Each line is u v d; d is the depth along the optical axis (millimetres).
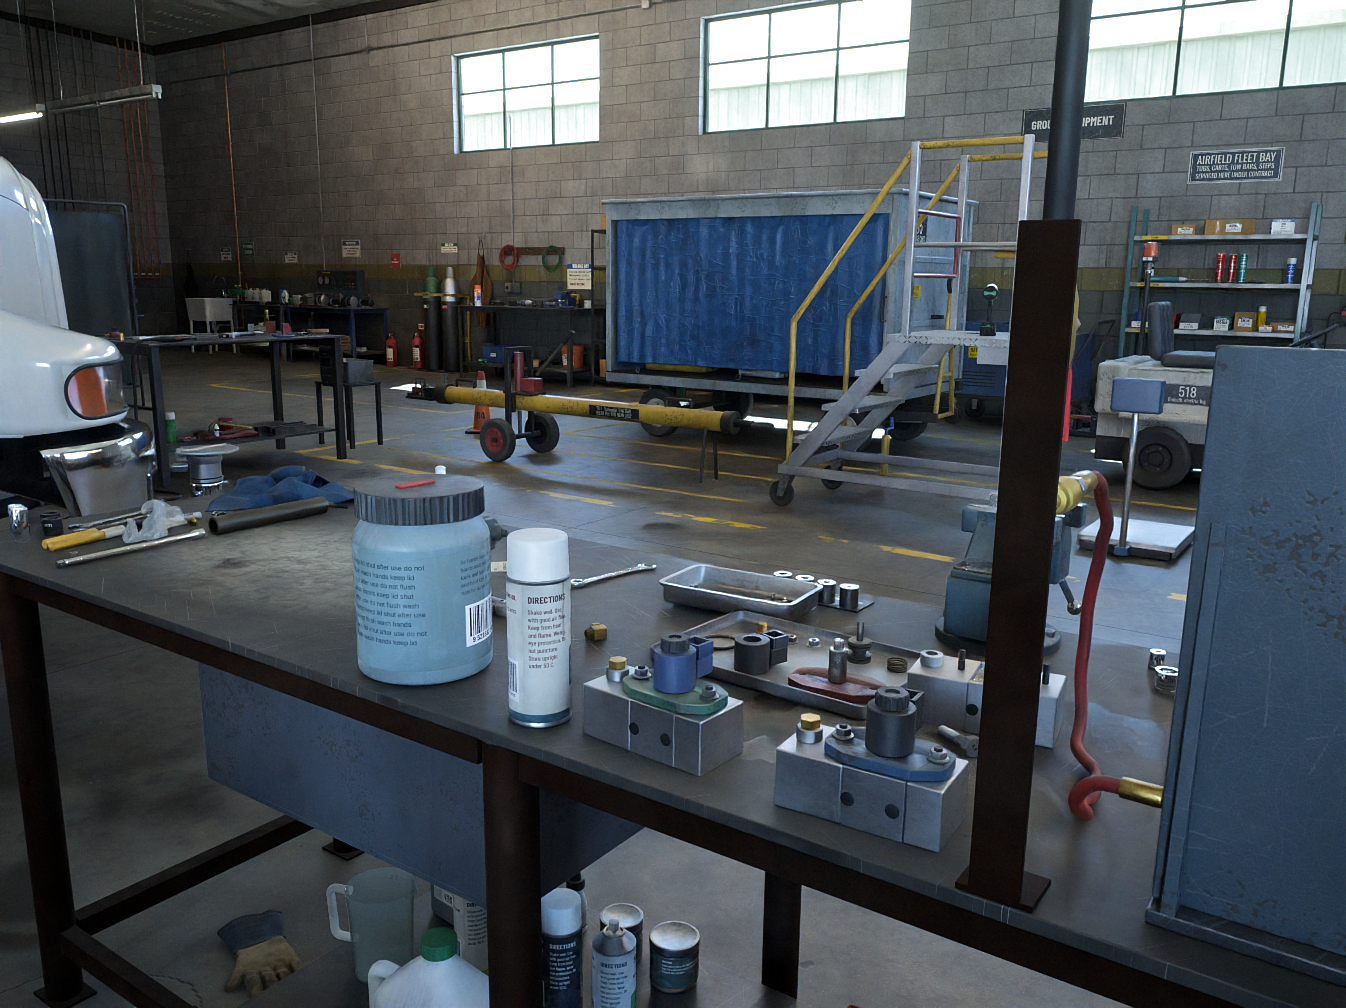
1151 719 1152
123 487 2961
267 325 7570
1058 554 1470
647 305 8497
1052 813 946
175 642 1464
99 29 16235
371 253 15064
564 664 1112
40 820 1830
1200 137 8957
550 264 13226
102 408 2912
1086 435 7298
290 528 1965
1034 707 767
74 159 16461
